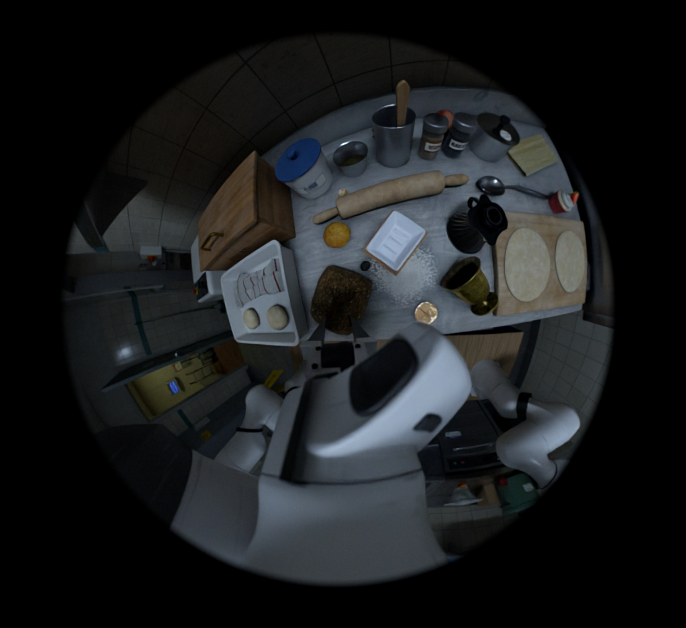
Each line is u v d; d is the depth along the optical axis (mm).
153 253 360
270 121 151
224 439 1063
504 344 315
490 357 348
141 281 580
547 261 106
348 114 159
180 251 536
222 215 251
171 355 918
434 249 246
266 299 451
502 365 325
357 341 147
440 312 270
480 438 503
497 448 122
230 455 176
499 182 124
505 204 140
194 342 1440
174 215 295
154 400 1302
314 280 370
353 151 220
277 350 1832
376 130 138
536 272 129
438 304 268
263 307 466
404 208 247
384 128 124
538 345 506
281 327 405
